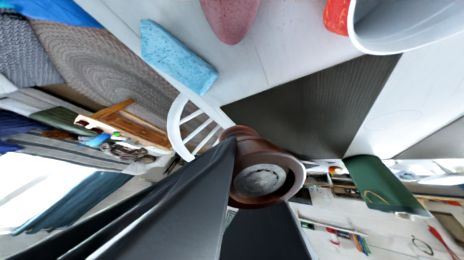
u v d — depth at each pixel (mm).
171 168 2905
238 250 52
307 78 165
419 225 1242
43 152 1447
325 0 102
